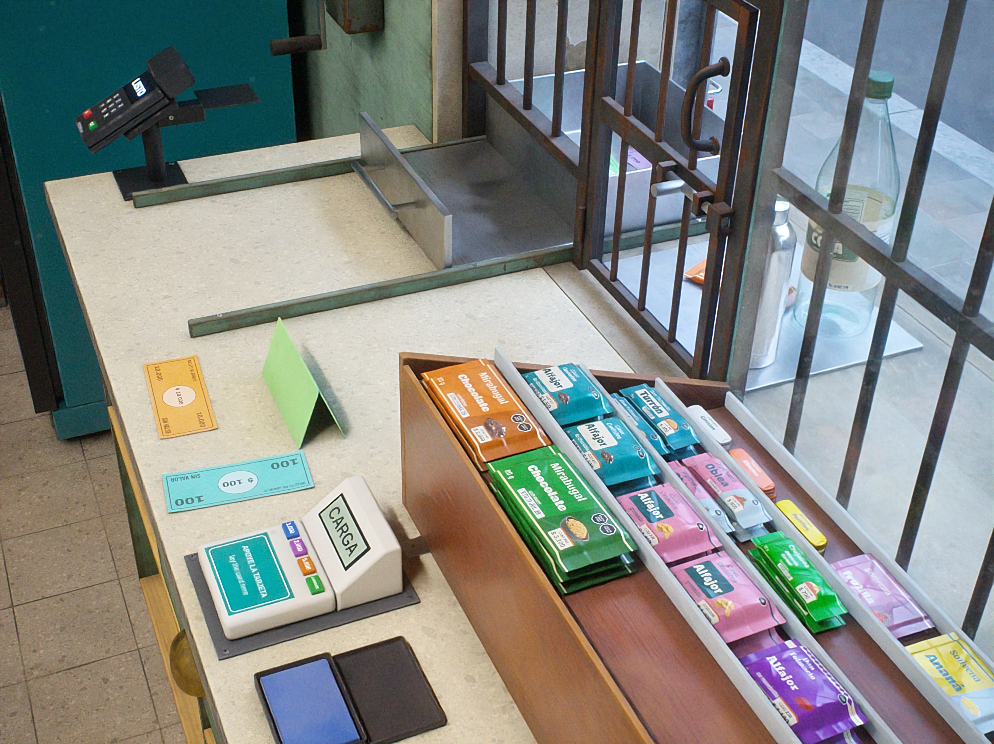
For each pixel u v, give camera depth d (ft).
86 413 9.481
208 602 4.187
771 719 3.119
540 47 6.875
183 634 4.539
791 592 3.853
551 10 6.783
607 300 5.745
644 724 3.155
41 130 8.235
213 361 5.297
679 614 3.456
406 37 7.026
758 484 4.468
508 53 6.818
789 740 3.060
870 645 3.781
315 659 3.963
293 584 4.145
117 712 7.631
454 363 4.319
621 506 3.822
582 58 7.014
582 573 3.498
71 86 8.160
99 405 9.488
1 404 10.020
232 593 4.106
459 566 4.123
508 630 3.797
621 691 3.237
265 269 5.894
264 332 5.478
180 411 5.018
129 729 7.533
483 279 5.866
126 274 5.832
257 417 5.000
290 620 4.096
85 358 9.234
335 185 6.576
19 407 9.994
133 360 5.290
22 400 10.067
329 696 3.838
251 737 3.768
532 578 3.505
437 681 3.953
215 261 5.941
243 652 4.021
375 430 4.951
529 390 4.150
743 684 3.213
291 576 4.174
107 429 9.630
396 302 5.693
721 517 4.085
